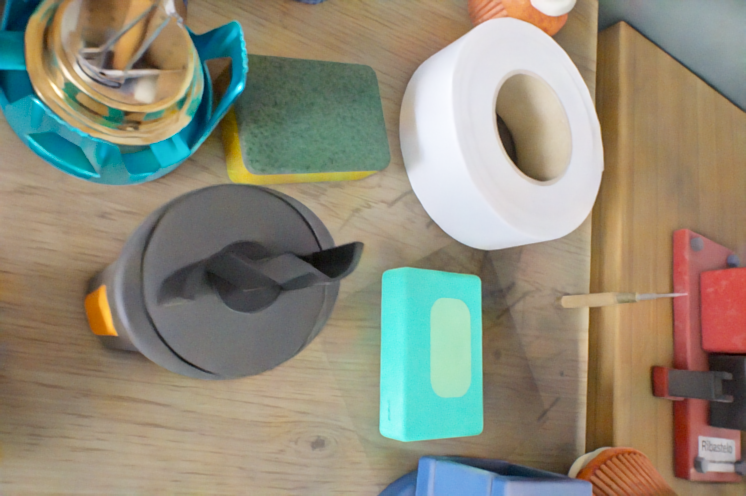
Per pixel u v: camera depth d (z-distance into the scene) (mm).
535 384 425
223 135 306
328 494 318
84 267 264
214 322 158
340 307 339
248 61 290
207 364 156
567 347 451
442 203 370
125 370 268
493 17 417
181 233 156
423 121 360
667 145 583
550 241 457
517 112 427
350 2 374
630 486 377
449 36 422
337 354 333
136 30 236
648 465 398
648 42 589
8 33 229
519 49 382
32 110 211
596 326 511
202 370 157
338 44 364
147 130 251
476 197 346
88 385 258
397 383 330
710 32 591
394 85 386
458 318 356
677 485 512
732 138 672
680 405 518
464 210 361
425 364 337
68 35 221
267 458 301
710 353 545
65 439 251
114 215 274
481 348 365
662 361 525
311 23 354
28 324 248
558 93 400
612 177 533
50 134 262
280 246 172
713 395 470
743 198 667
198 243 158
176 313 152
